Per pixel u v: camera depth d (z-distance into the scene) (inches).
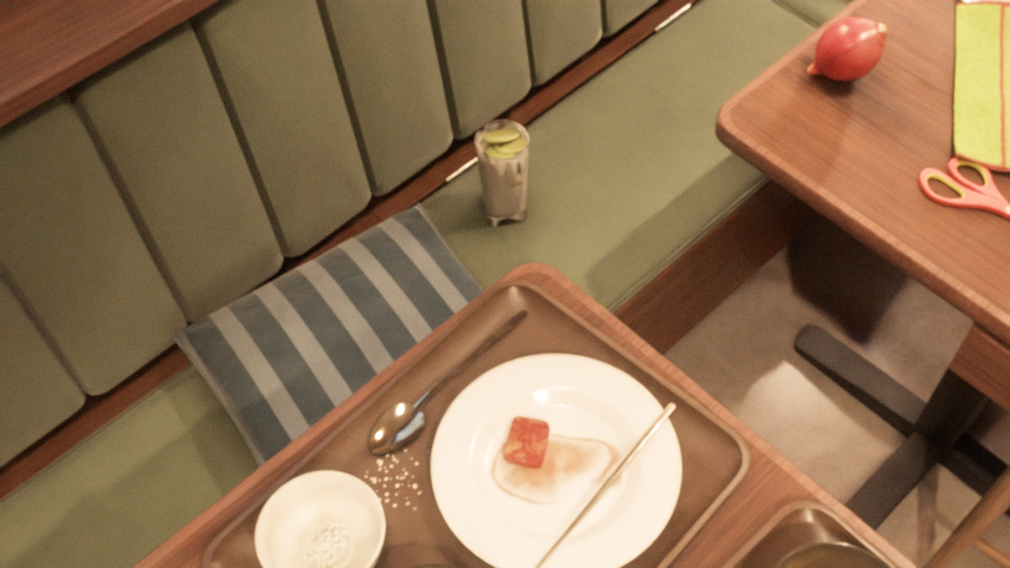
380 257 55.30
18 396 50.13
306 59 51.63
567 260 59.85
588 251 60.17
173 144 48.93
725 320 78.73
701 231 61.46
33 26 43.73
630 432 40.98
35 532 51.58
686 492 40.26
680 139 64.84
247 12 48.37
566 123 65.49
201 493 52.73
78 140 45.80
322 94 53.49
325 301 53.35
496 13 59.09
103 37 43.36
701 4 71.27
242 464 53.54
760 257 75.69
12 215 45.24
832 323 78.52
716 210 62.03
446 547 39.17
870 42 49.53
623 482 40.24
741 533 39.52
